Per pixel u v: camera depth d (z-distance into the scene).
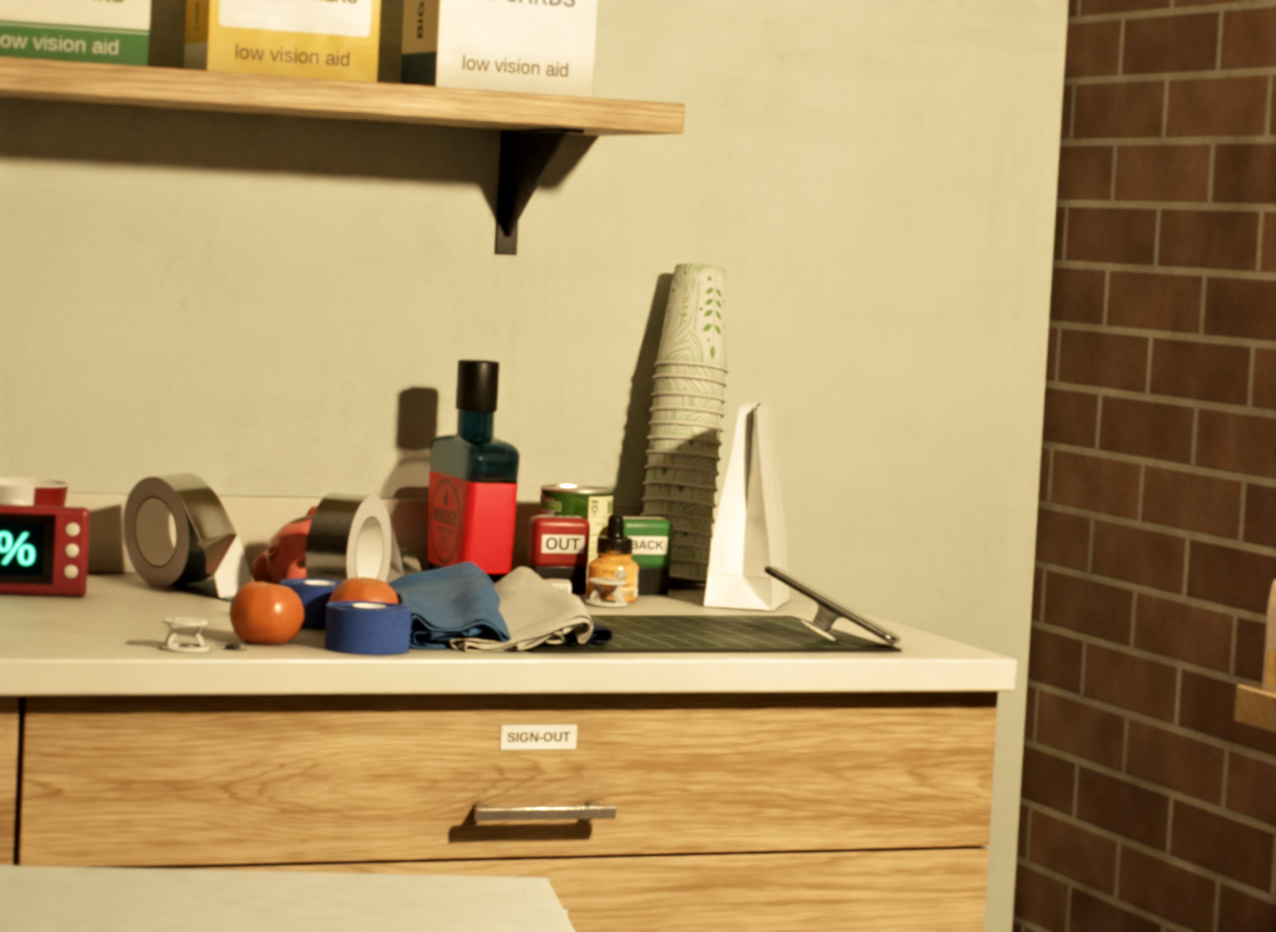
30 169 3.190
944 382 3.579
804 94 3.487
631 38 3.409
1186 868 3.317
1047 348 3.622
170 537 3.176
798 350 3.510
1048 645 3.604
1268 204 3.200
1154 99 3.413
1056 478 3.596
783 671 2.843
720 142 3.456
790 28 3.475
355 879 1.798
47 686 2.605
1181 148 3.359
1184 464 3.339
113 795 2.663
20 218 3.190
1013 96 3.580
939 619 3.602
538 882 1.816
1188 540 3.328
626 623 3.019
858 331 3.535
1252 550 3.213
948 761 2.945
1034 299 3.611
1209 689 3.283
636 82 3.415
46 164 3.195
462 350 3.370
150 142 3.231
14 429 3.206
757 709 2.870
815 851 2.912
